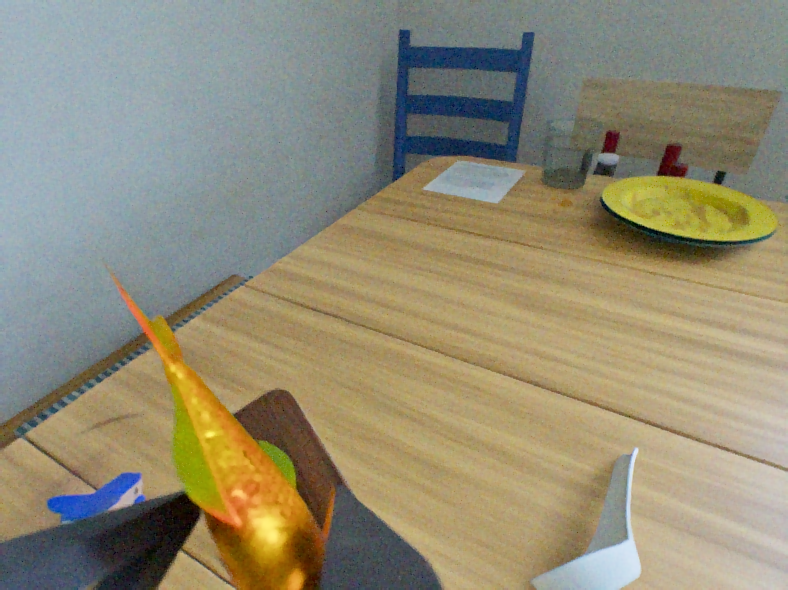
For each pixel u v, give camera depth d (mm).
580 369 394
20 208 693
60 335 794
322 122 1263
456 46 1411
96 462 326
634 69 1224
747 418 347
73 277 788
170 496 123
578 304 471
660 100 1024
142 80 802
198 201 972
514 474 312
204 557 271
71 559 88
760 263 530
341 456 327
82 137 742
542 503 295
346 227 626
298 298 489
